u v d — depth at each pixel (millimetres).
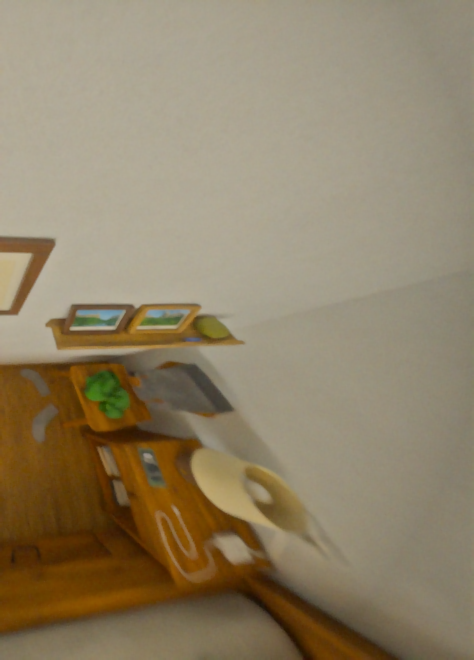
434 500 500
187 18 129
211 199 257
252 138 195
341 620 622
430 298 508
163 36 135
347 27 136
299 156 213
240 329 874
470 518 463
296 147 204
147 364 1344
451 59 152
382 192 260
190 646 630
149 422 1321
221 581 772
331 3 127
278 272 441
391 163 225
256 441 818
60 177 222
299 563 704
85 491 1197
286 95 167
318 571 665
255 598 750
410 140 203
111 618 698
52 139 188
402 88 166
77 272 403
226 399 851
